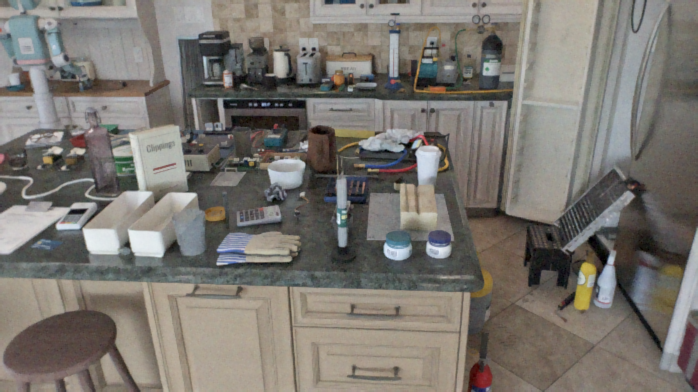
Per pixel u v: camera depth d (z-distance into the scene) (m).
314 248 1.613
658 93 2.469
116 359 1.802
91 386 1.608
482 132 3.543
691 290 2.222
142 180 1.904
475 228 3.688
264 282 1.490
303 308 1.556
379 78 3.924
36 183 2.130
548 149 3.373
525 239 3.533
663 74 2.426
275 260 1.527
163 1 4.017
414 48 4.002
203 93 3.602
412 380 1.638
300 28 4.009
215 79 3.780
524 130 3.411
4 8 3.839
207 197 1.977
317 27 3.996
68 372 1.535
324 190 2.020
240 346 1.630
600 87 3.069
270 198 1.921
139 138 1.847
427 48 3.644
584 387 2.310
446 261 1.532
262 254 1.554
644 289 2.571
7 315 2.005
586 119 3.185
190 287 1.560
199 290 1.560
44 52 3.472
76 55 4.224
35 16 3.410
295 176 2.015
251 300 1.563
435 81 3.661
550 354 2.505
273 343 1.614
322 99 3.587
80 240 1.683
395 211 1.835
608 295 2.790
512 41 3.926
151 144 1.883
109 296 1.931
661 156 2.431
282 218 1.805
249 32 4.051
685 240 2.218
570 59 3.119
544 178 3.452
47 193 2.025
